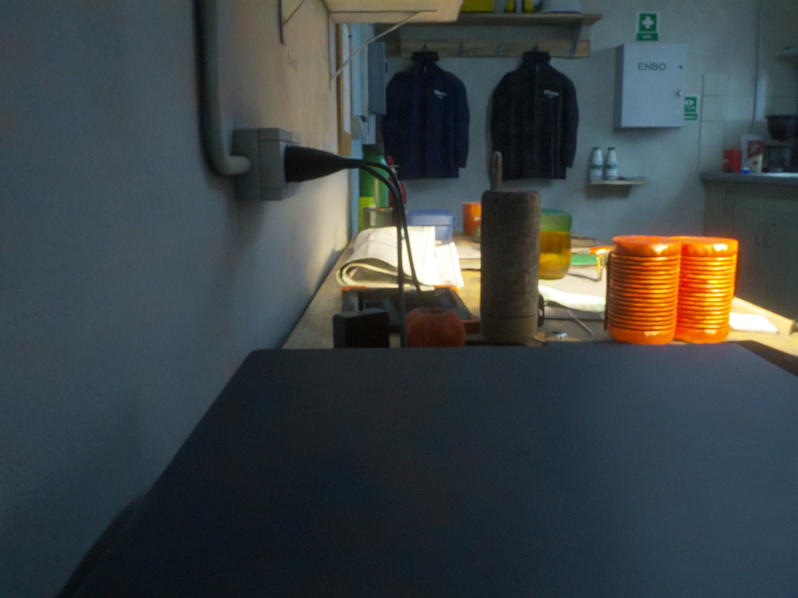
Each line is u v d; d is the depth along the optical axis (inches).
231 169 22.74
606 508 9.44
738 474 10.37
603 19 157.72
